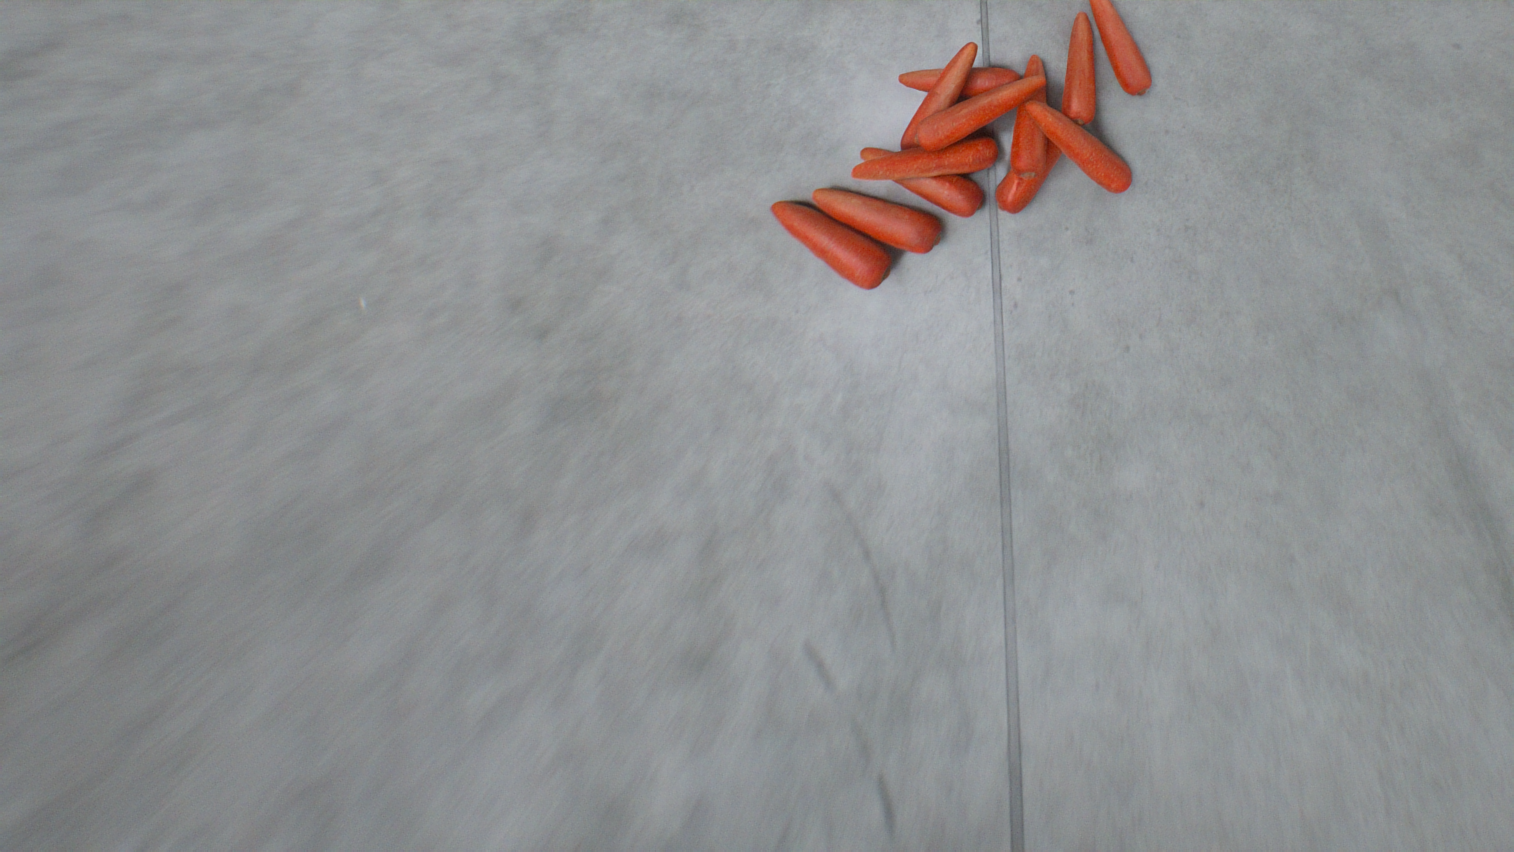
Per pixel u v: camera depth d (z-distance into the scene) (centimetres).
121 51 49.3
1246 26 47.5
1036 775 31.6
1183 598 33.6
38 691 35.7
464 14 50.1
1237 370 37.6
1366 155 43.0
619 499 36.4
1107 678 32.6
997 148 41.6
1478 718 32.3
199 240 43.6
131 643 36.0
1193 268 40.1
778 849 31.3
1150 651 32.9
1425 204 41.5
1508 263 40.0
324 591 36.0
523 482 37.0
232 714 34.6
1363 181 42.2
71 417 40.1
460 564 35.8
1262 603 33.5
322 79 48.0
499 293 41.2
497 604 35.1
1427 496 35.2
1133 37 47.4
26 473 39.2
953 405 37.3
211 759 34.1
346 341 40.6
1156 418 36.7
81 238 44.0
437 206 43.7
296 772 33.6
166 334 41.4
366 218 43.6
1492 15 47.3
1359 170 42.5
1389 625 33.3
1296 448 36.0
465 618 35.0
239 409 39.6
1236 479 35.5
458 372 39.5
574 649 34.2
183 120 47.0
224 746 34.2
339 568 36.3
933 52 47.4
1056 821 31.1
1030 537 34.7
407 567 36.0
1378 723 32.1
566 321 40.3
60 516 38.3
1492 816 31.3
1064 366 37.9
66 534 38.0
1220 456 35.9
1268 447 36.1
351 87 47.7
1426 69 45.6
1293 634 33.1
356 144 45.8
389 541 36.5
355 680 34.6
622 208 43.1
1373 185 42.1
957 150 39.4
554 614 34.7
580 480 36.8
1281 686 32.5
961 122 37.2
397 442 38.3
